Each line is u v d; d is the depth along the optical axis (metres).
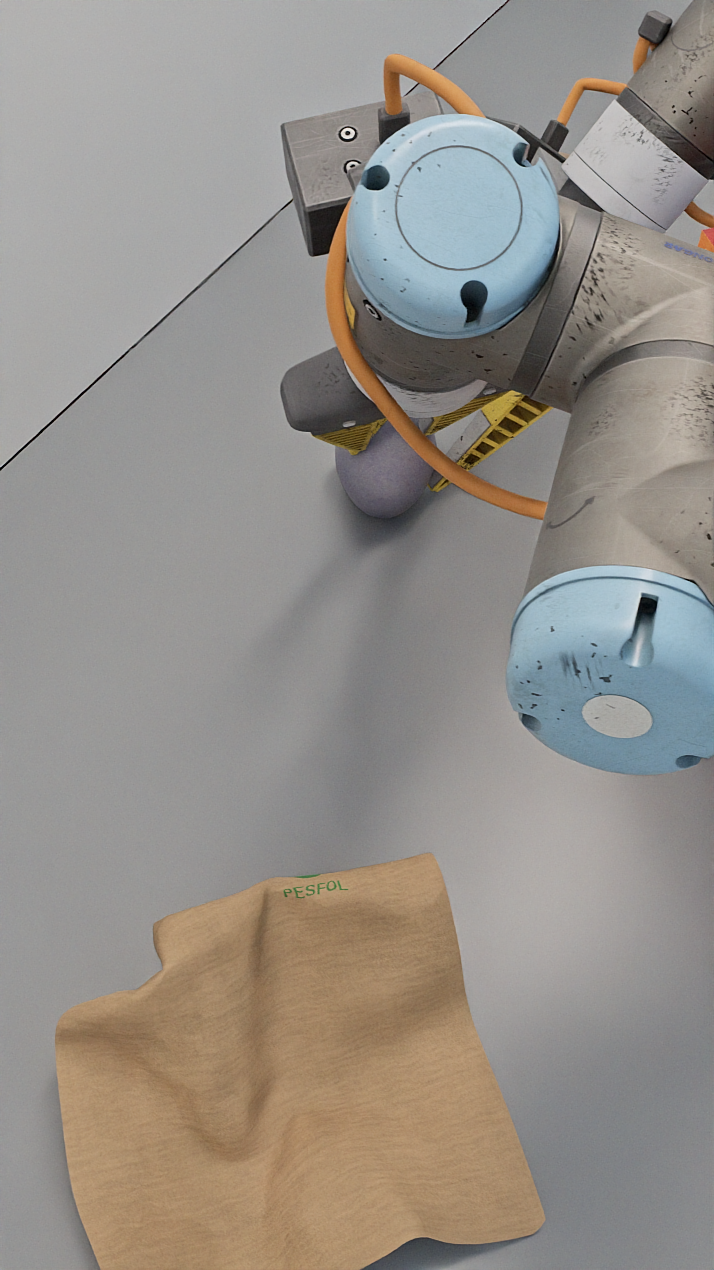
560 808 0.666
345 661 0.722
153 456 0.820
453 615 0.743
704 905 0.633
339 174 0.536
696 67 0.637
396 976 0.573
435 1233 0.519
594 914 0.630
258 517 0.789
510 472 0.813
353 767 0.680
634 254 0.410
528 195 0.393
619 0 1.179
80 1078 0.553
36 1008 0.600
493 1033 0.594
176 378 0.865
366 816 0.662
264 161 0.934
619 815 0.663
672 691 0.334
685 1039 0.592
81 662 0.721
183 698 0.707
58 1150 0.561
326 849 0.651
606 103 1.074
